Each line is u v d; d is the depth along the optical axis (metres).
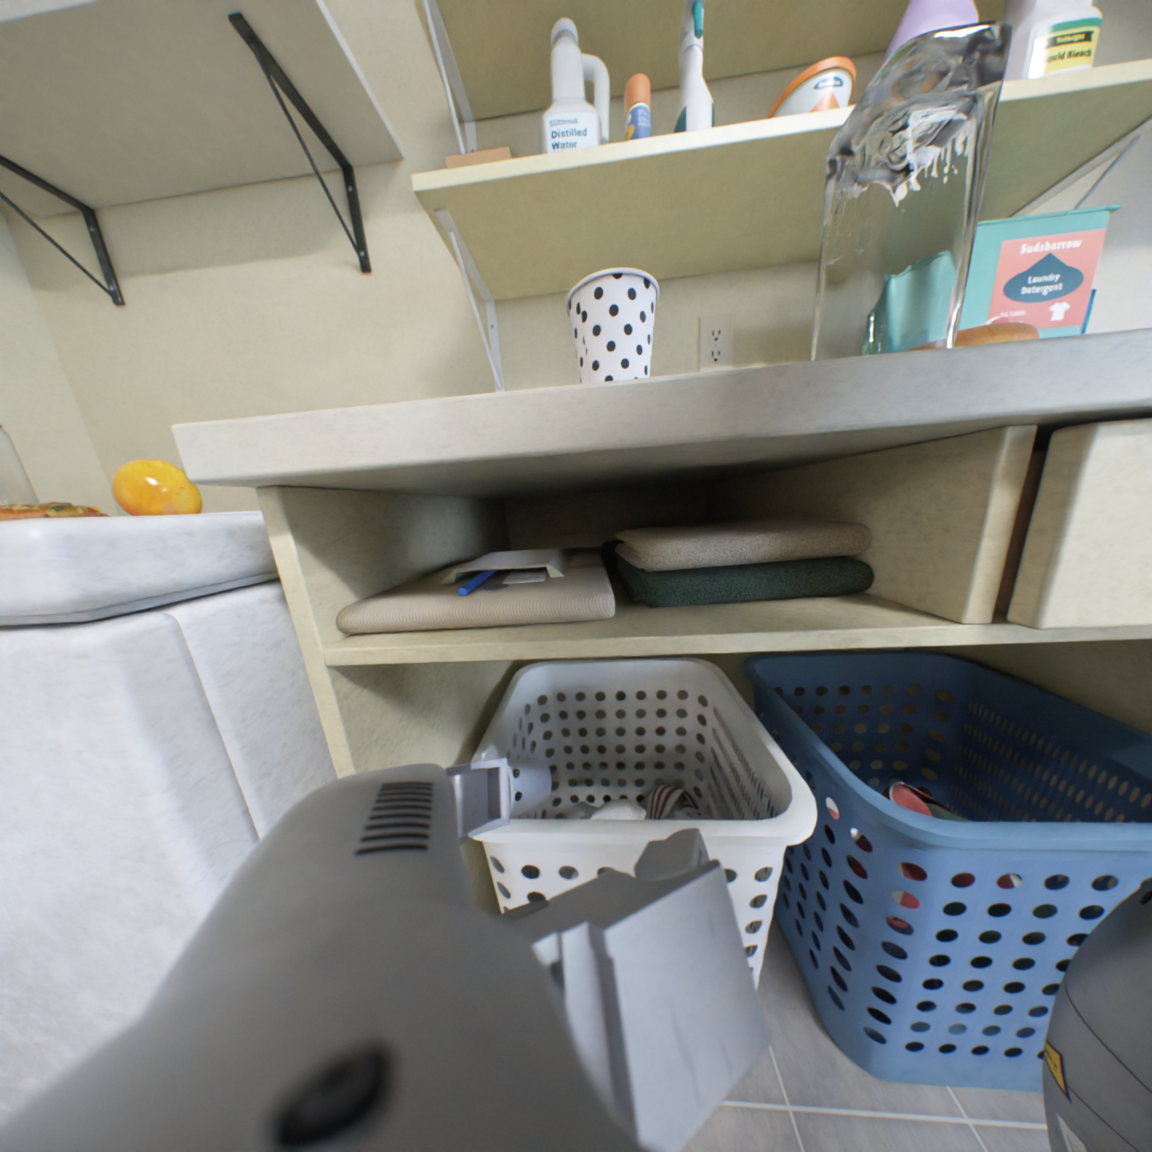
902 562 0.252
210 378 0.753
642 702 0.702
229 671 0.251
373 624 0.259
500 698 0.651
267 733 0.276
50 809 0.214
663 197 0.473
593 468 0.254
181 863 0.221
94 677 0.188
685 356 0.680
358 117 0.561
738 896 0.363
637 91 0.432
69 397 0.776
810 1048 0.482
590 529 0.747
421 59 0.597
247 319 0.718
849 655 0.650
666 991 0.054
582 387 0.167
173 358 0.748
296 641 0.306
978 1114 0.423
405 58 0.598
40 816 0.216
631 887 0.068
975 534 0.202
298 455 0.184
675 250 0.575
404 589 0.319
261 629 0.276
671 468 0.298
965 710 0.602
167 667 0.215
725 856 0.348
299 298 0.702
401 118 0.619
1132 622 0.187
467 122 0.609
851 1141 0.412
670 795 0.662
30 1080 0.298
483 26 0.493
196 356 0.743
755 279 0.642
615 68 0.551
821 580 0.271
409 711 0.352
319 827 0.055
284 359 0.733
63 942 0.246
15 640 0.187
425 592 0.301
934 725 0.645
